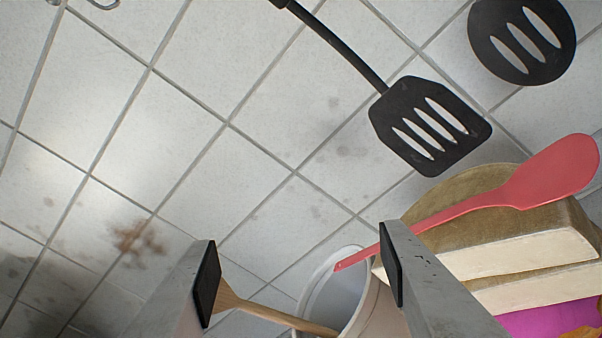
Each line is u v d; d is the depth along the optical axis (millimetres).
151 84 452
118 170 533
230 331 716
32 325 799
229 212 549
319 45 401
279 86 432
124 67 445
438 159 378
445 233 250
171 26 411
